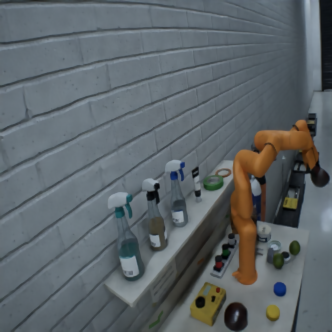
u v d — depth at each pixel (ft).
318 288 6.535
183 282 4.067
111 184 2.759
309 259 7.626
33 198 1.998
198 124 4.283
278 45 10.006
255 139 3.546
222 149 5.178
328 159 13.594
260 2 7.496
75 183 2.364
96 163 2.570
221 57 4.968
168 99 3.540
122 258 2.553
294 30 14.673
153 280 2.623
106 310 2.755
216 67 4.784
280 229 4.904
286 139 3.538
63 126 2.215
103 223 2.686
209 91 4.571
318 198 10.508
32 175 1.982
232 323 3.223
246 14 6.280
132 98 2.950
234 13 5.535
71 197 2.331
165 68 3.441
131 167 3.009
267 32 8.288
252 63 6.768
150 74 3.189
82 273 2.463
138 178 3.121
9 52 1.732
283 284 3.567
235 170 3.533
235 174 3.521
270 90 8.735
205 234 4.756
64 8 2.100
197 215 3.545
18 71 1.811
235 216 3.997
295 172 12.869
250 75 6.625
